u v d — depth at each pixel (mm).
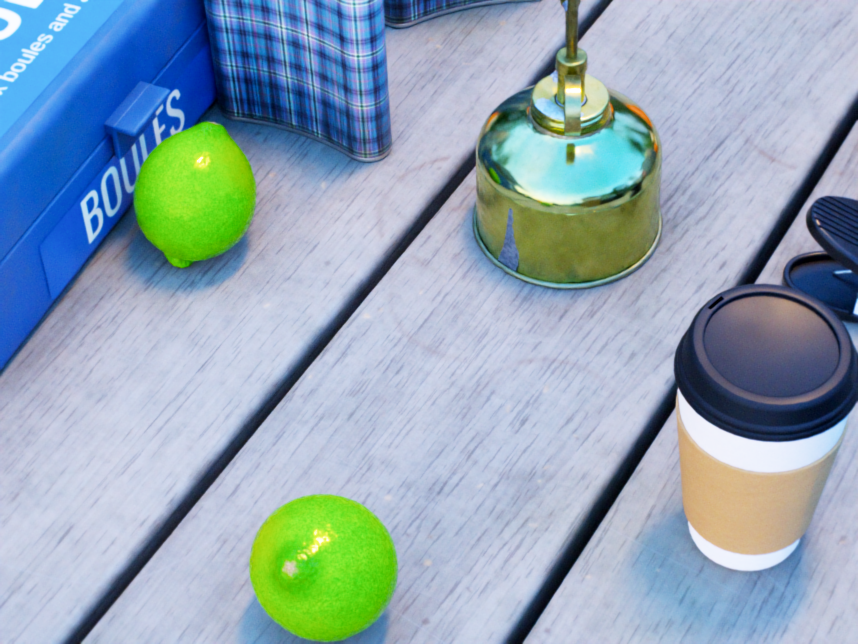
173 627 709
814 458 659
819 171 895
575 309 816
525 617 718
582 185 790
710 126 895
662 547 727
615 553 726
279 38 859
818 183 868
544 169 792
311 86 870
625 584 716
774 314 665
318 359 801
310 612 666
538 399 781
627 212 802
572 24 766
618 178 793
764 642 696
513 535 734
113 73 812
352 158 887
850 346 653
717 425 646
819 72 920
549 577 728
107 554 733
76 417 782
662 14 955
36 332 816
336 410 781
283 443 769
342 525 671
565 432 769
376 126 868
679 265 832
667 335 803
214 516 745
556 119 789
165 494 753
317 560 661
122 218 864
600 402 779
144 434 775
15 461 767
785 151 881
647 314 812
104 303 827
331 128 882
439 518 741
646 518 737
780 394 641
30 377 798
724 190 864
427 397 784
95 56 802
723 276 826
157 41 840
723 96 910
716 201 859
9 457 768
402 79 925
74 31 812
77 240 823
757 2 960
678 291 821
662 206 858
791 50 933
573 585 717
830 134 892
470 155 892
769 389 643
